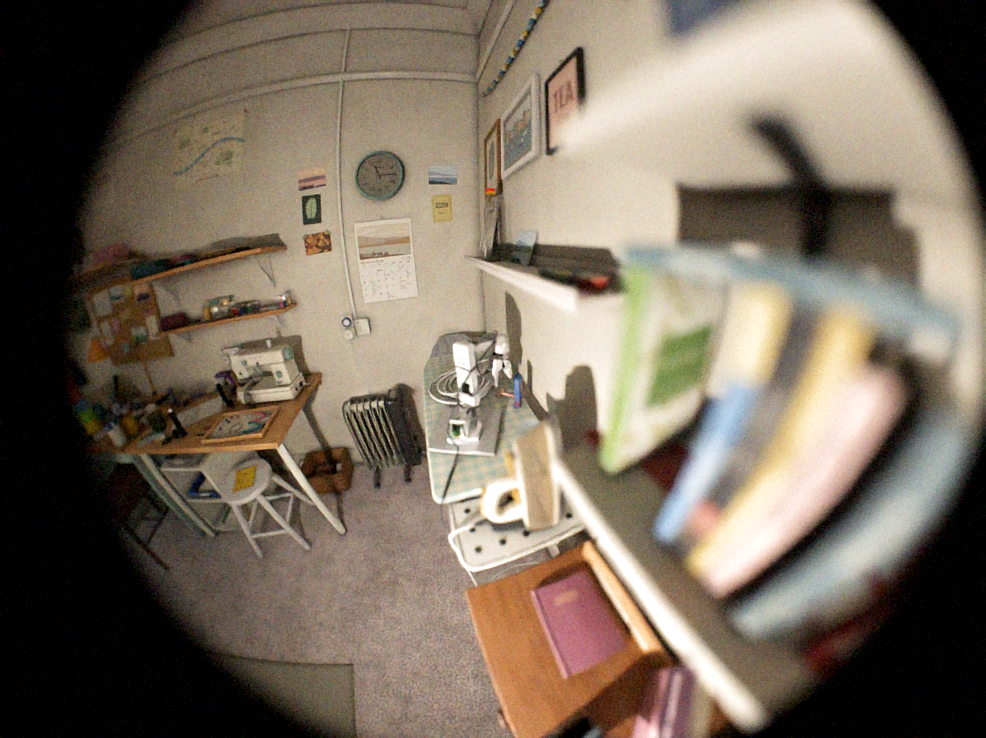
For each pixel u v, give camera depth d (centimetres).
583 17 29.7
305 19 50.0
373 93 85.2
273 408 78.6
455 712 27.0
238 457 78.1
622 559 13.8
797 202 9.7
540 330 73.0
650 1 18.0
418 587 72.2
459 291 136.5
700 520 11.4
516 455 37.3
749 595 7.9
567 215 50.8
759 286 8.6
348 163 93.1
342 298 111.3
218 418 64.5
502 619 25.4
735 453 9.8
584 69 34.4
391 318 125.2
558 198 52.9
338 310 111.9
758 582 8.5
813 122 5.1
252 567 52.5
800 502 6.3
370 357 125.8
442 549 92.1
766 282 8.3
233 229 75.1
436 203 117.3
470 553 35.9
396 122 95.5
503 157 77.9
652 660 16.6
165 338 63.1
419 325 132.7
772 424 8.1
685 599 9.7
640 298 16.0
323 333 111.2
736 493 9.4
